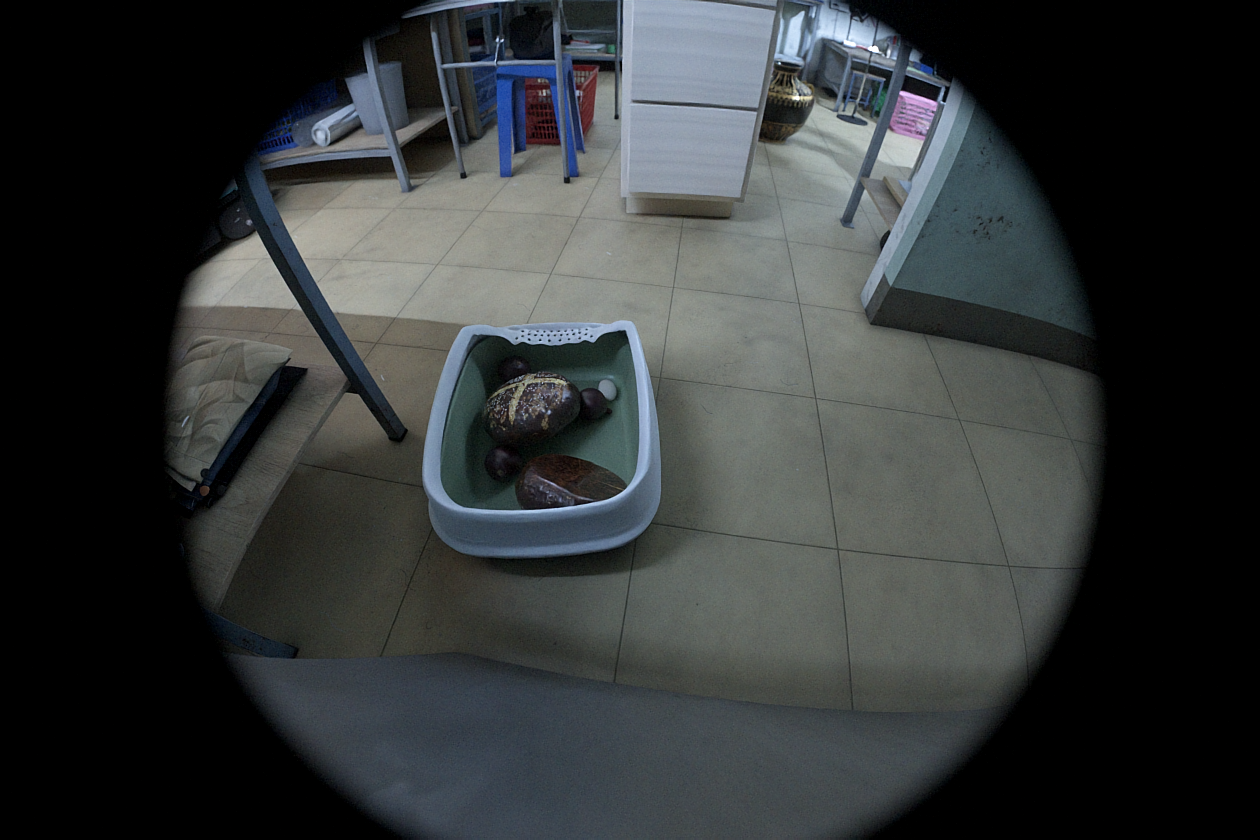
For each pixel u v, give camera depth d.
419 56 1.756
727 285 1.309
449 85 1.823
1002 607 0.715
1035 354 1.179
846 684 0.644
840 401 1.026
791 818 0.176
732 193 1.419
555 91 1.533
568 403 0.827
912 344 1.177
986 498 0.865
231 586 0.683
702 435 0.947
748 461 0.908
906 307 1.153
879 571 0.764
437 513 0.605
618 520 0.621
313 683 0.256
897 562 0.775
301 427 0.679
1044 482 0.894
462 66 1.399
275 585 0.697
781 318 1.218
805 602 0.728
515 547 0.629
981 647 0.671
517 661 0.655
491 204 1.612
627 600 0.723
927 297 1.113
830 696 0.633
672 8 0.976
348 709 0.227
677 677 0.650
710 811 0.182
